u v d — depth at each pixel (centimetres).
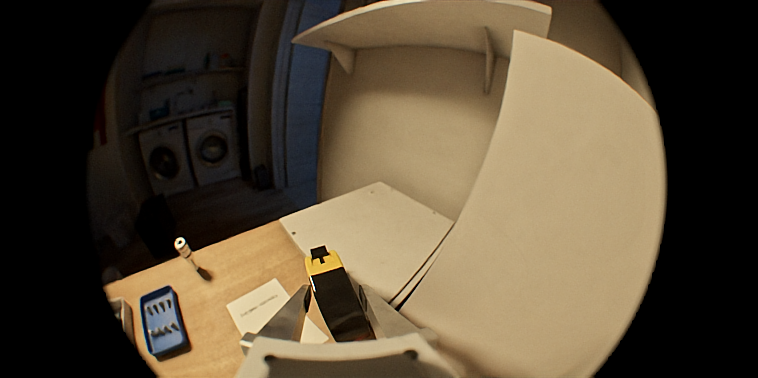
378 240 35.9
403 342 5.1
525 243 6.4
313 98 160.0
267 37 108.9
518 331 6.6
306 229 34.6
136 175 62.5
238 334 13.3
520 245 6.6
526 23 12.0
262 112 149.5
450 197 51.6
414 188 59.9
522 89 5.0
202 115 121.3
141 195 70.2
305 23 105.4
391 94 55.5
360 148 72.2
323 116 82.0
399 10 23.1
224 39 116.4
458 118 43.6
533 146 5.5
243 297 18.9
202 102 140.0
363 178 75.6
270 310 18.9
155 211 55.3
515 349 6.6
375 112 62.1
